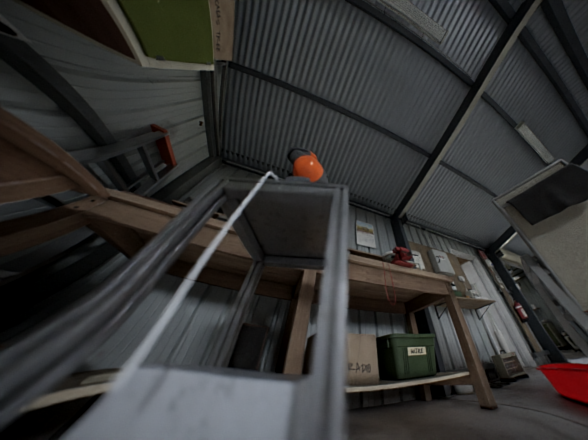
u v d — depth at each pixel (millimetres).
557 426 529
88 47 694
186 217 295
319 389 146
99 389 377
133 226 618
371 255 1637
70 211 547
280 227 546
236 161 2170
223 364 389
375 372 761
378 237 2426
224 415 159
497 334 1773
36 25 612
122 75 817
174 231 266
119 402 156
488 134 2233
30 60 583
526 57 1662
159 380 171
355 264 1041
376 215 2794
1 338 651
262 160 2203
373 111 1979
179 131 1331
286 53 1554
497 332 1784
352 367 741
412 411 836
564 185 715
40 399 355
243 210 488
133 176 991
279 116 1911
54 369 143
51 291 739
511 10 1361
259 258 620
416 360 898
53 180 427
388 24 1420
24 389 136
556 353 2025
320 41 1520
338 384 151
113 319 173
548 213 721
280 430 157
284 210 491
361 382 708
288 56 1572
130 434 143
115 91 797
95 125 732
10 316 685
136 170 1049
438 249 2890
